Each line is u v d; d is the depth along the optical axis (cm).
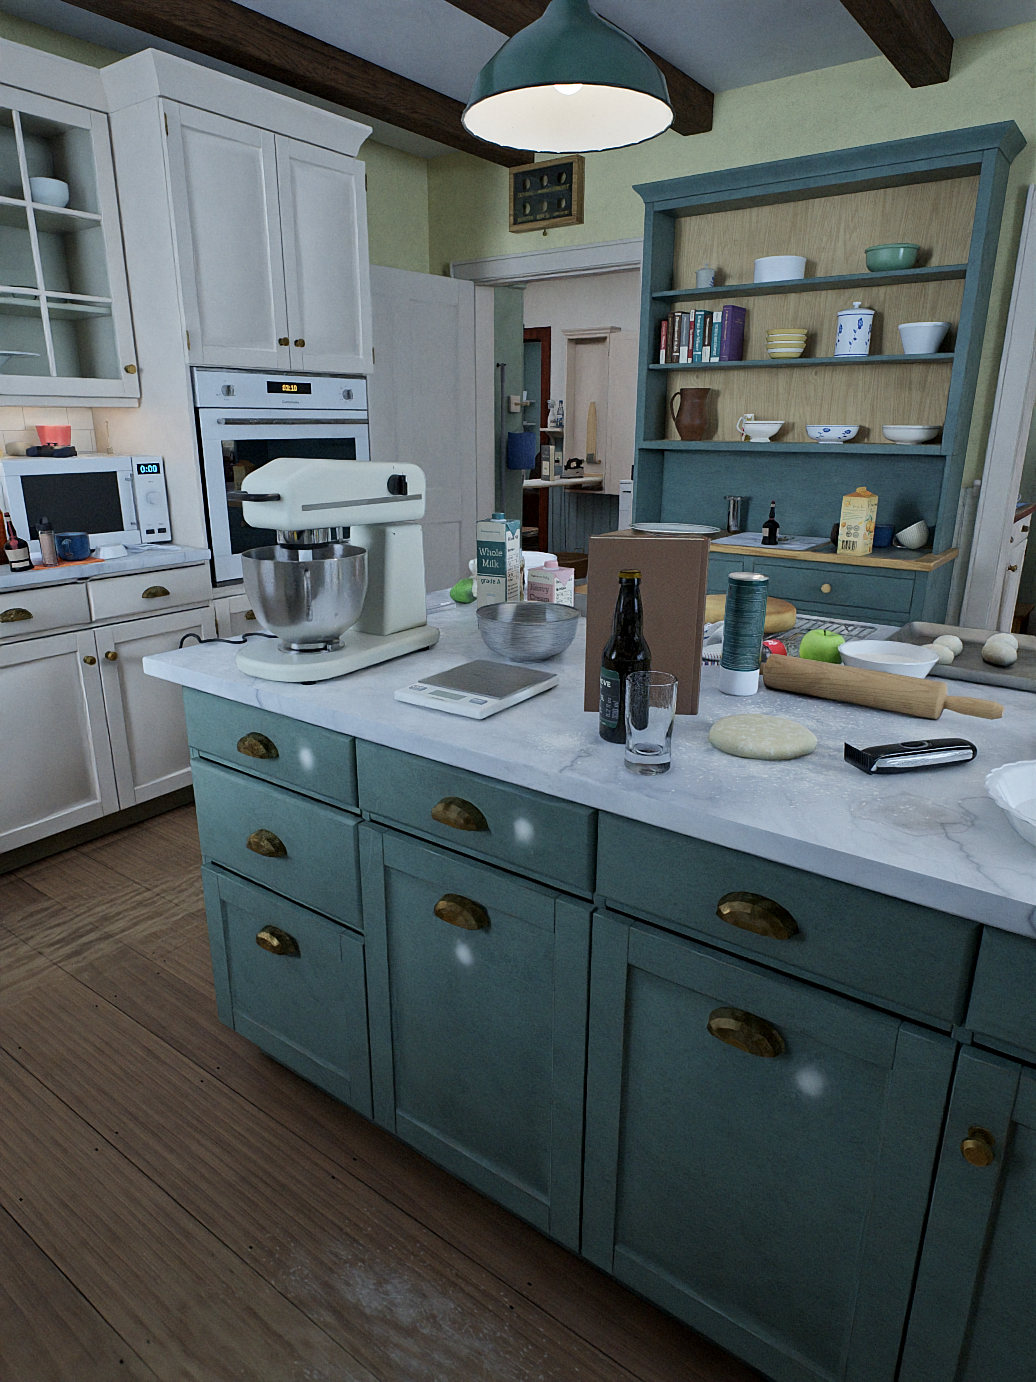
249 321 291.5
